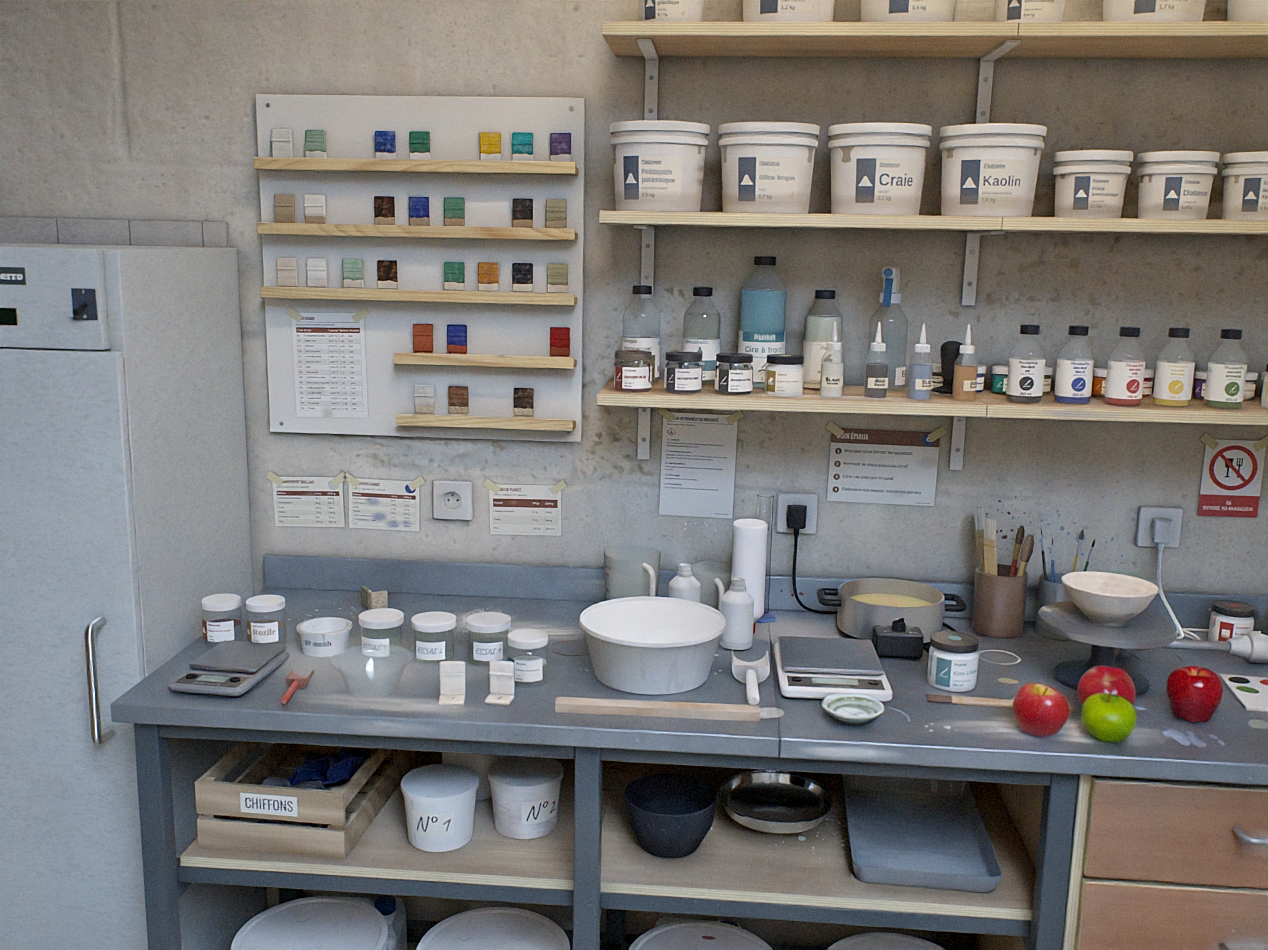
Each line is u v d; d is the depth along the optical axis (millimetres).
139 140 2345
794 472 2361
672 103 2243
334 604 2384
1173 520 2301
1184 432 2277
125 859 2098
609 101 2251
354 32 2269
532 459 2399
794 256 2275
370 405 2390
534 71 2252
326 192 2314
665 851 2000
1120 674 1860
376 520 2452
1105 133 2186
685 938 2203
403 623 2275
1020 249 2240
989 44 2027
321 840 1990
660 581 2410
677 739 1797
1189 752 1762
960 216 2006
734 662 2049
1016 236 2235
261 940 2174
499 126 2261
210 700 1887
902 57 2182
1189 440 2280
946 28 1949
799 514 2341
